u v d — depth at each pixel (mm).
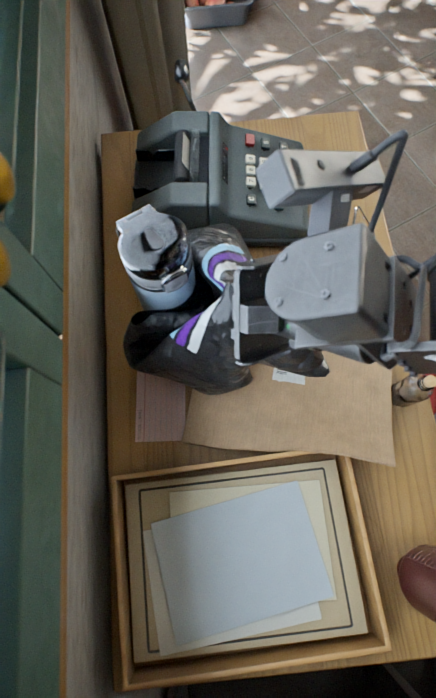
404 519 597
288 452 574
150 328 522
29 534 310
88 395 604
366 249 258
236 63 1818
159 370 545
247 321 352
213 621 537
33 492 323
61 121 488
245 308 349
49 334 386
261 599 544
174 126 655
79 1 790
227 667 509
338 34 1861
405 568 512
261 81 1787
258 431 614
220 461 572
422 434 631
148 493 586
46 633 322
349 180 316
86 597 516
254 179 649
